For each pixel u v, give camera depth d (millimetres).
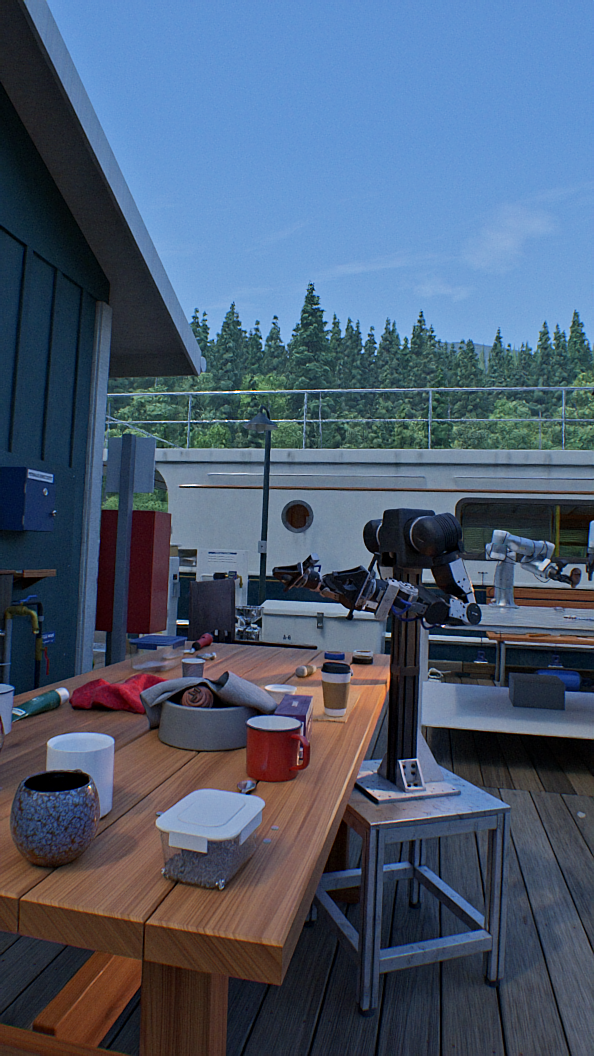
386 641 6631
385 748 3762
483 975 1680
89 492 3508
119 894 635
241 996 1571
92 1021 984
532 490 6424
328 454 6838
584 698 4209
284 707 1149
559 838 2564
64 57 2517
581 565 6288
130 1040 1399
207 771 1017
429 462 6620
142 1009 771
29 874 664
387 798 1674
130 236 3178
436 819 1590
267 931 583
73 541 3404
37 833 662
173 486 7233
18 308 2893
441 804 1668
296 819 843
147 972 773
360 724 1341
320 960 1733
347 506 6809
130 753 1089
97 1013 1000
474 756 3652
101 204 3189
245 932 580
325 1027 1470
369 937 1517
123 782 951
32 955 1688
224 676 1195
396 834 1555
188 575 7122
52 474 2947
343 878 1935
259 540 6982
